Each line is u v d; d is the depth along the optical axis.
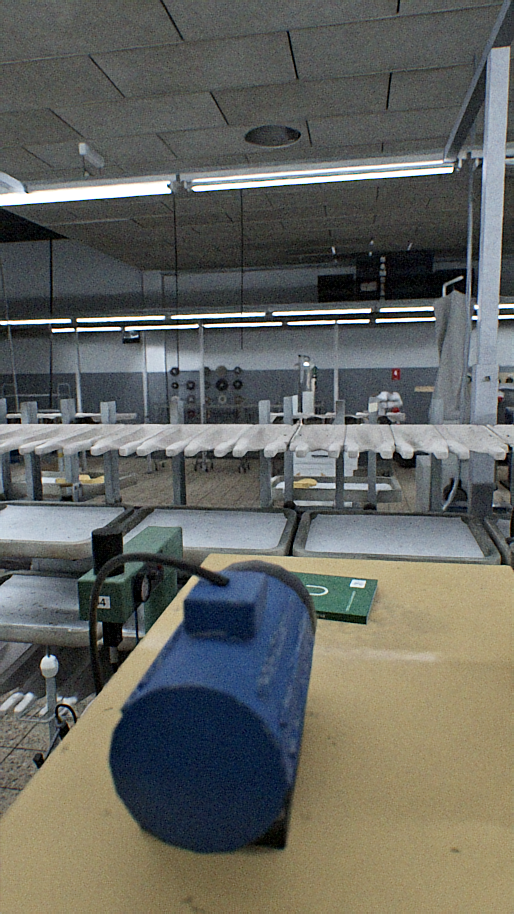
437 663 0.702
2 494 2.584
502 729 0.573
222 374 11.118
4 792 2.467
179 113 4.263
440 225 7.812
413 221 7.584
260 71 3.679
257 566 0.615
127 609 1.182
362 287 9.472
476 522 1.888
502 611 0.846
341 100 4.098
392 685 0.655
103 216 7.081
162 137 4.699
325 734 0.570
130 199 6.395
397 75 3.762
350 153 5.124
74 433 1.975
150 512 2.159
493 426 1.875
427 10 3.068
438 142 4.899
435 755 0.537
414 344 10.487
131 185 3.293
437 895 0.395
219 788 0.399
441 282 9.261
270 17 3.110
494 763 0.525
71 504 2.231
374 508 2.268
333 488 2.644
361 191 6.242
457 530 1.912
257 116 4.335
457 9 3.055
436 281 9.272
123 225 7.493
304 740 0.561
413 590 0.931
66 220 7.243
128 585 1.186
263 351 10.989
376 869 0.416
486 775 0.510
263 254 9.618
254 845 0.439
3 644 2.299
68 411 2.483
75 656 2.237
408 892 0.398
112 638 1.216
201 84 3.834
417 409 10.644
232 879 0.410
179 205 6.662
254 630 0.460
